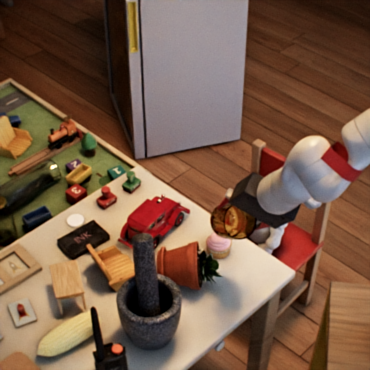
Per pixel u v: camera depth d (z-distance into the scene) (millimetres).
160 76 2469
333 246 2352
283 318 2116
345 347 1357
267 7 3752
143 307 1335
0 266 1537
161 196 1668
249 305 1471
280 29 3551
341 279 2236
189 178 2628
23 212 1836
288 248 1942
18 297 1483
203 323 1434
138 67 2414
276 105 3006
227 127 2729
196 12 2336
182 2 2293
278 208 1150
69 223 1654
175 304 1311
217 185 2597
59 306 1429
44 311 1455
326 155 996
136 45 2353
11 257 1570
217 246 1547
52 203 1864
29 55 3352
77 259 1573
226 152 2751
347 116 2948
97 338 1186
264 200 1162
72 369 1341
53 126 2136
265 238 1882
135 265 1315
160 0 2262
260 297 1488
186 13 2327
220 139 2760
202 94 2582
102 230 1621
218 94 2606
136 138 2624
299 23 3609
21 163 1982
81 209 1702
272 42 3442
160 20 2314
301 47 3406
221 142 2773
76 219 1665
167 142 2685
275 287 1510
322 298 2175
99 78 3176
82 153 2032
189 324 1432
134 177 1730
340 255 2319
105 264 1552
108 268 1542
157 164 2693
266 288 1508
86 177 1907
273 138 2822
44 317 1442
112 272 1534
